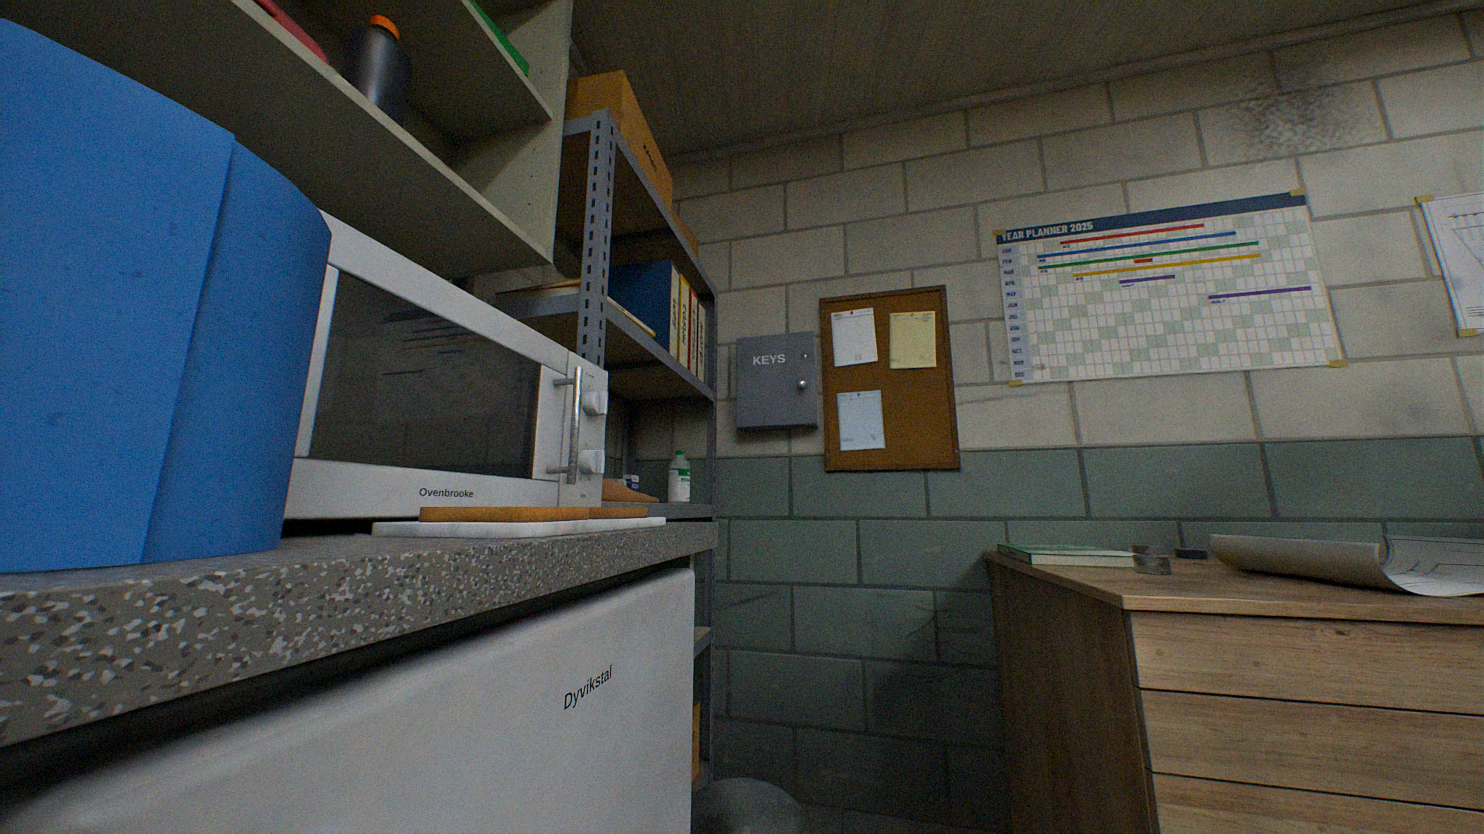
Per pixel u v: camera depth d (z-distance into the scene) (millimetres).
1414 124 1267
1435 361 1171
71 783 143
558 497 624
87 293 160
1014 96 1540
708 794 820
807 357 1494
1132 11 1308
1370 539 1144
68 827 133
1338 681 593
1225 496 1231
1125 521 1277
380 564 201
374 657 274
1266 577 818
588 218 888
